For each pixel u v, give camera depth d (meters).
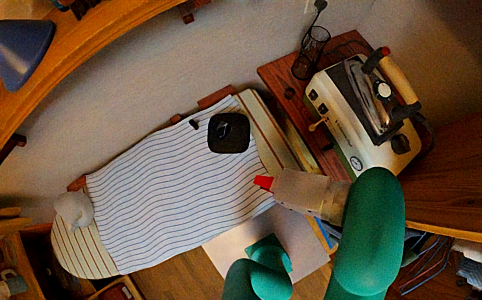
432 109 0.533
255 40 0.493
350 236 0.173
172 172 0.562
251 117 0.592
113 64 0.311
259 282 0.354
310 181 0.293
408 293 0.474
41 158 0.369
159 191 0.551
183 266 1.276
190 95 0.590
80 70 0.268
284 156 0.566
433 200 0.251
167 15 0.285
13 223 0.325
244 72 0.634
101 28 0.120
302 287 1.219
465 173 0.222
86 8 0.127
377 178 0.201
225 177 0.556
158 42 0.333
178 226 0.528
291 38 0.564
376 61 0.347
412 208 0.286
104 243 0.513
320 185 0.280
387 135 0.420
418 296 0.421
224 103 0.602
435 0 0.300
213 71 0.537
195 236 0.520
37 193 0.477
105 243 0.513
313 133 0.588
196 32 0.364
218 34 0.403
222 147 0.529
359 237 0.164
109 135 0.515
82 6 0.121
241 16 0.380
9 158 0.269
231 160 0.566
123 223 0.530
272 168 0.559
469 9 0.212
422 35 0.423
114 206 0.541
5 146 0.207
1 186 0.296
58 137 0.363
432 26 0.367
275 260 0.479
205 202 0.542
